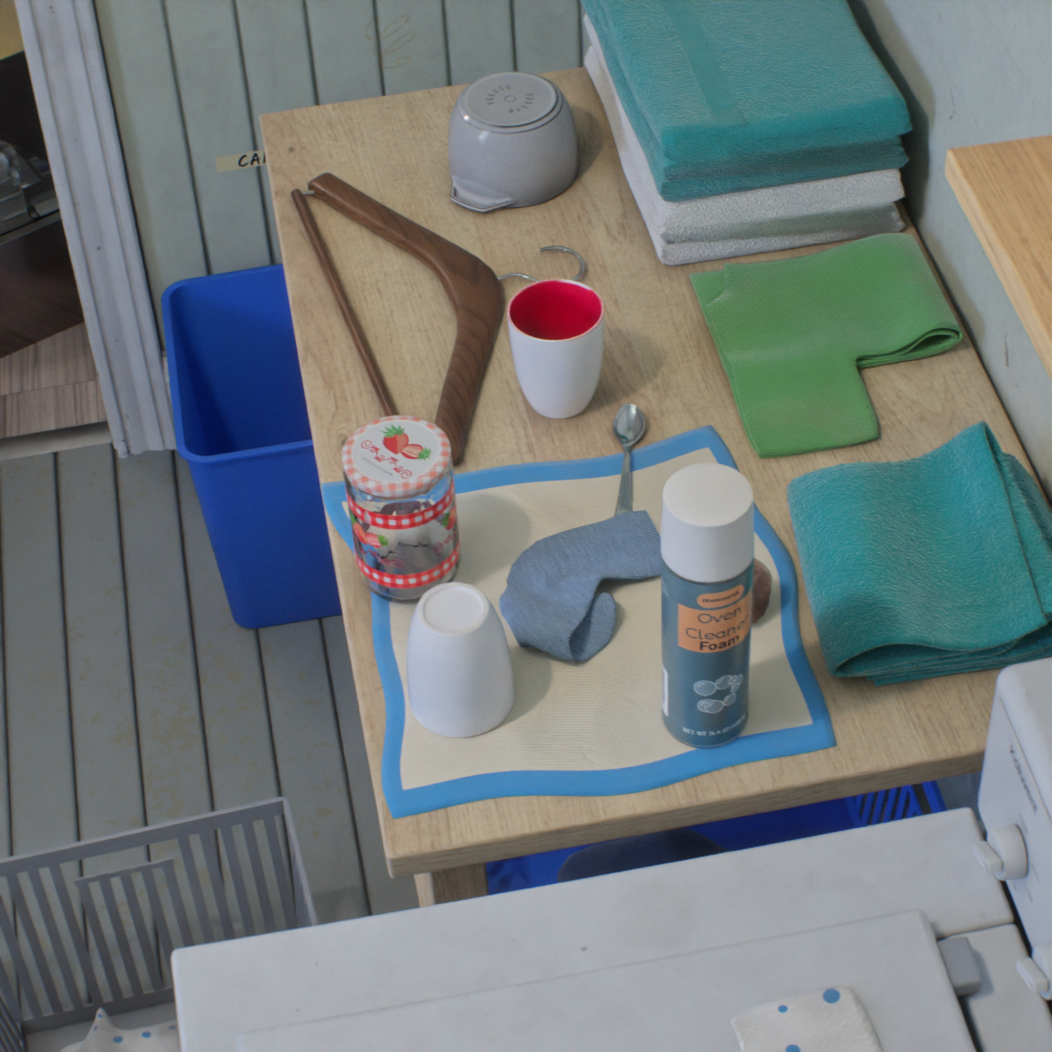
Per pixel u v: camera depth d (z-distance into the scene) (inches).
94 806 113.58
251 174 120.07
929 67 82.56
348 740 115.92
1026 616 69.45
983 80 76.48
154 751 115.89
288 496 114.30
